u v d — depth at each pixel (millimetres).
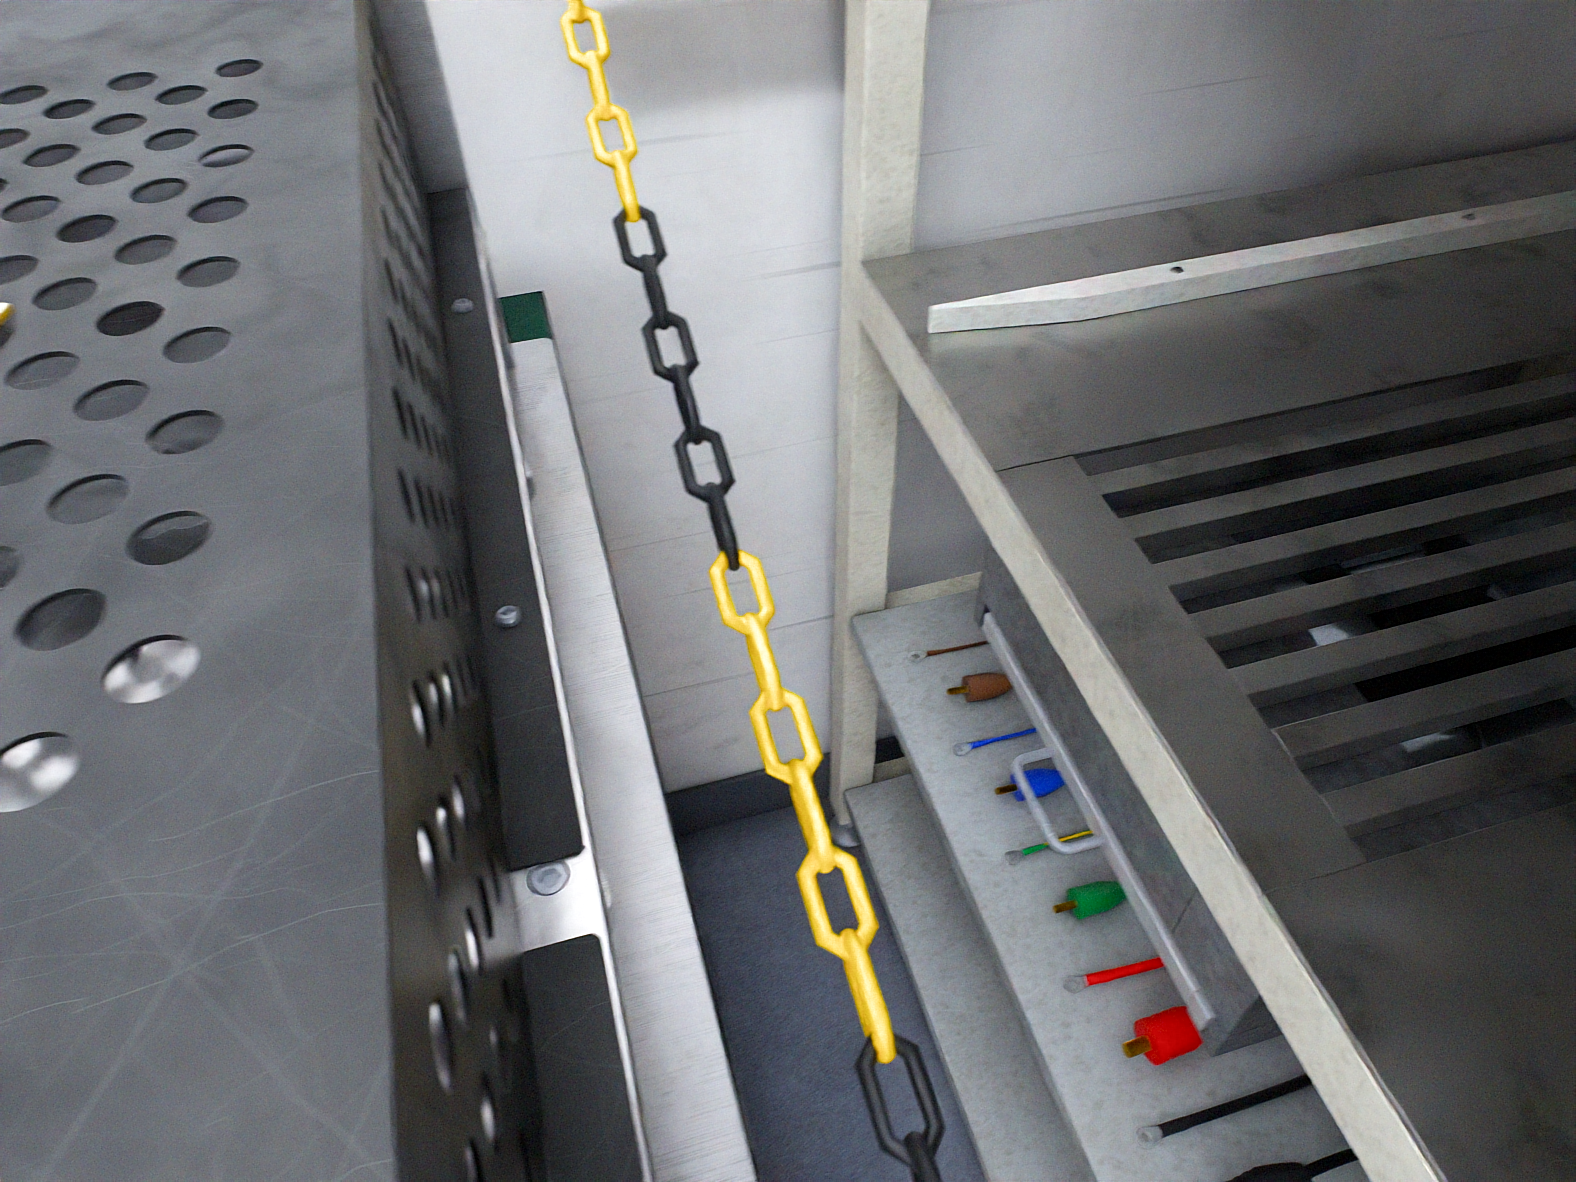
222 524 207
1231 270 693
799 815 374
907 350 684
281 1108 135
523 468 412
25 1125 134
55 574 199
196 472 218
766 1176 1081
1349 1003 391
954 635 995
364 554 201
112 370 242
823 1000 1200
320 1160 130
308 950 149
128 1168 130
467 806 243
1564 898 417
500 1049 223
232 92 343
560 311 796
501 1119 201
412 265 395
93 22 387
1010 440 609
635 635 1070
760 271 819
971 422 620
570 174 726
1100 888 798
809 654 1170
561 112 695
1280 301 699
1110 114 807
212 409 232
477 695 306
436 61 517
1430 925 410
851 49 664
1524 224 737
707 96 714
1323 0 789
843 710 1124
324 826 162
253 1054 139
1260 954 431
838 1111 1121
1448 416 618
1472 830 488
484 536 382
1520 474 650
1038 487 582
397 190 401
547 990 270
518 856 296
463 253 513
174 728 175
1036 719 640
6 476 411
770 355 876
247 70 498
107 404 441
